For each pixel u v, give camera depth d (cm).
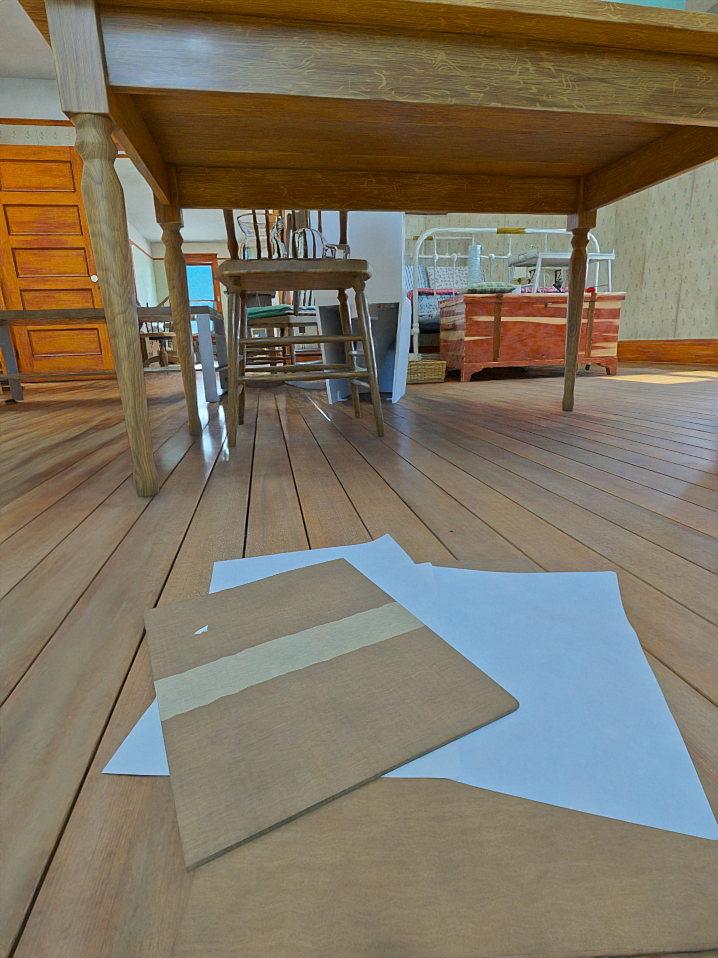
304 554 59.3
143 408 82.8
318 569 53.8
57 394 320.8
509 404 193.6
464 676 35.6
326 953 20.0
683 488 80.7
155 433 153.0
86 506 81.8
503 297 297.7
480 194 146.7
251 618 44.8
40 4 67.9
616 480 86.5
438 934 20.5
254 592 49.6
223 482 93.8
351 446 123.2
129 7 69.0
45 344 466.1
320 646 39.9
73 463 114.7
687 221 400.4
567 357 165.8
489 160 134.1
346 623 43.1
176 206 130.5
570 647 39.1
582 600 46.7
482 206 147.6
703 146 110.3
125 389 80.8
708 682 35.5
